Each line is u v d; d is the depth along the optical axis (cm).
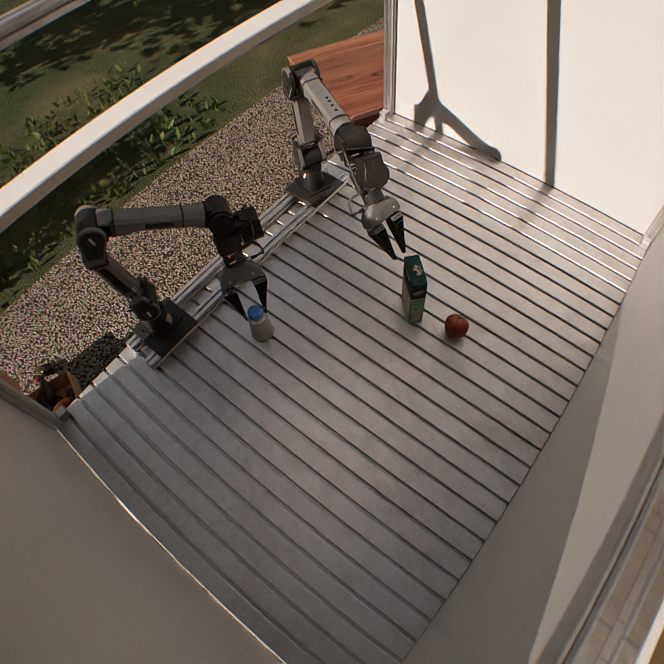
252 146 295.7
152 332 127.4
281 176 280.1
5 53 413.1
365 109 195.5
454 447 112.3
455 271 136.6
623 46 104.6
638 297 102.0
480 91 142.5
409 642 92.4
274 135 299.7
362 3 396.5
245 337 129.8
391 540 103.0
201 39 380.8
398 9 137.6
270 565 101.6
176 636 63.8
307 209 147.0
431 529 103.6
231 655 73.7
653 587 24.1
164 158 298.3
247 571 101.2
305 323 130.9
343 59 216.6
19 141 326.8
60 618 44.2
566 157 139.7
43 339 234.7
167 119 313.0
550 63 120.4
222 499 109.2
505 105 140.4
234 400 121.2
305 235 145.9
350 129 103.1
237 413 119.4
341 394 120.5
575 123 129.1
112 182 291.1
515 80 131.5
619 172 130.8
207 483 111.2
